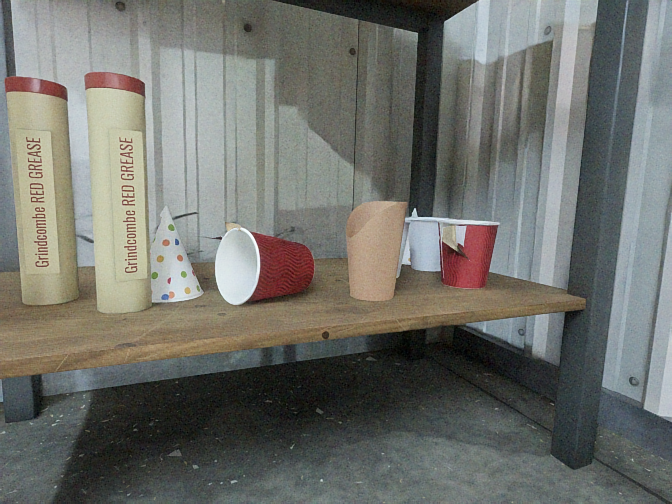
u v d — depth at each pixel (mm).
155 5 734
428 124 873
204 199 816
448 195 1024
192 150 792
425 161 882
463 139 975
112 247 405
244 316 419
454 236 577
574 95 735
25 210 421
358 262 494
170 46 756
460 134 984
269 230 858
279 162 866
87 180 733
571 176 745
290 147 871
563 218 762
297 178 884
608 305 547
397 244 495
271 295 479
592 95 527
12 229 611
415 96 890
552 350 792
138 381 793
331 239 934
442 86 974
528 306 501
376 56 919
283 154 867
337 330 400
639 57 505
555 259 780
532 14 809
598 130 521
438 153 995
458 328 1012
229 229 493
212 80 793
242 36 803
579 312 551
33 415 655
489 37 920
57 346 323
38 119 416
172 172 787
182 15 755
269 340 373
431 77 860
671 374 596
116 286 411
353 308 462
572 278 559
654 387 611
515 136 860
